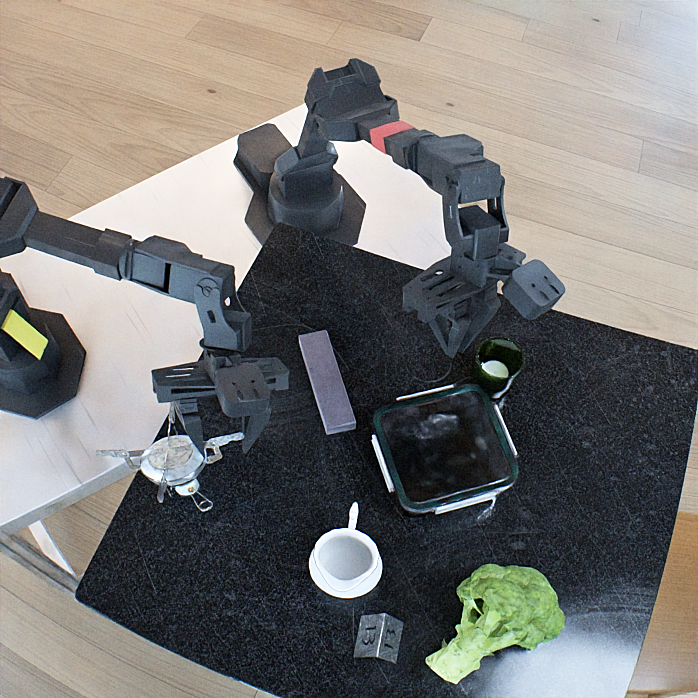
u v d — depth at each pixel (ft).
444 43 9.195
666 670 3.165
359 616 2.610
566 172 7.916
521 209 7.513
